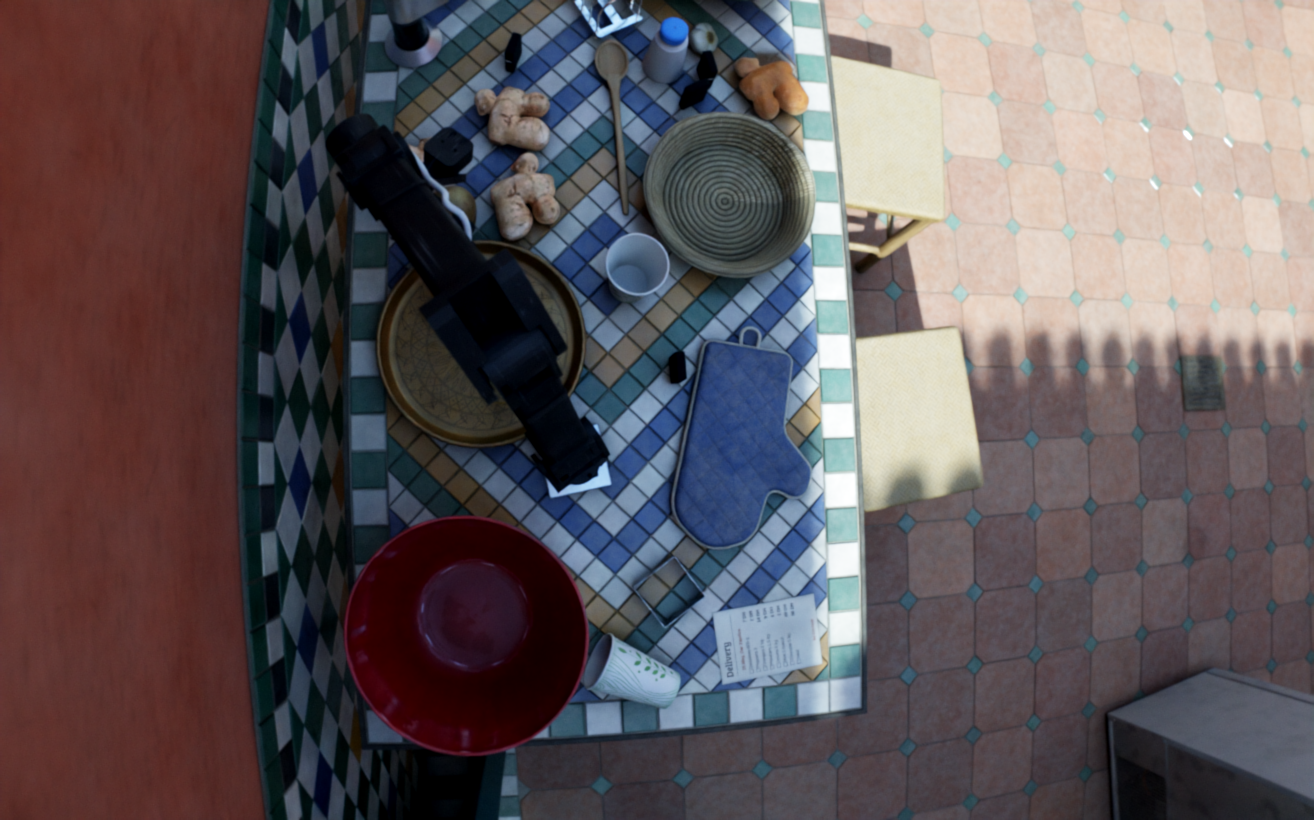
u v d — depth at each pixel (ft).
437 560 3.174
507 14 3.454
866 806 5.989
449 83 3.385
